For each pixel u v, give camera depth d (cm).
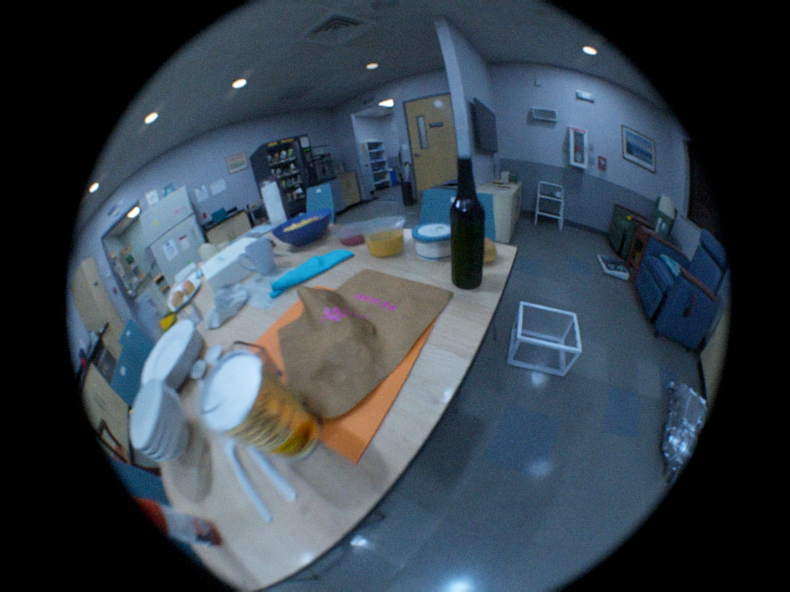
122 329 101.8
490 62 141.0
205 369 27.5
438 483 59.8
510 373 94.2
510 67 131.8
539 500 40.8
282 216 77.4
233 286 48.1
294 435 15.0
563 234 218.5
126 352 28.6
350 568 27.1
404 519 48.4
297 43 69.6
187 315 44.7
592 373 77.6
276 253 69.3
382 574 25.3
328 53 110.2
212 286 48.4
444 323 30.5
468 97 125.0
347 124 351.1
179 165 147.3
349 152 400.7
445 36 72.7
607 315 103.9
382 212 370.7
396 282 39.5
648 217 126.0
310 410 18.3
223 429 9.4
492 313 30.5
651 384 49.8
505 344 109.3
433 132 280.9
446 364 24.9
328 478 15.0
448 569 25.1
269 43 49.8
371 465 16.2
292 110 270.2
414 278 41.1
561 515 29.6
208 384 12.9
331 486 14.3
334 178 367.7
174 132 87.7
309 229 62.0
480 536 36.1
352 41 95.0
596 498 26.0
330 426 19.7
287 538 8.3
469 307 32.3
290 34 49.6
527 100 160.5
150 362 22.5
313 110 305.7
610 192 162.4
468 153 154.6
